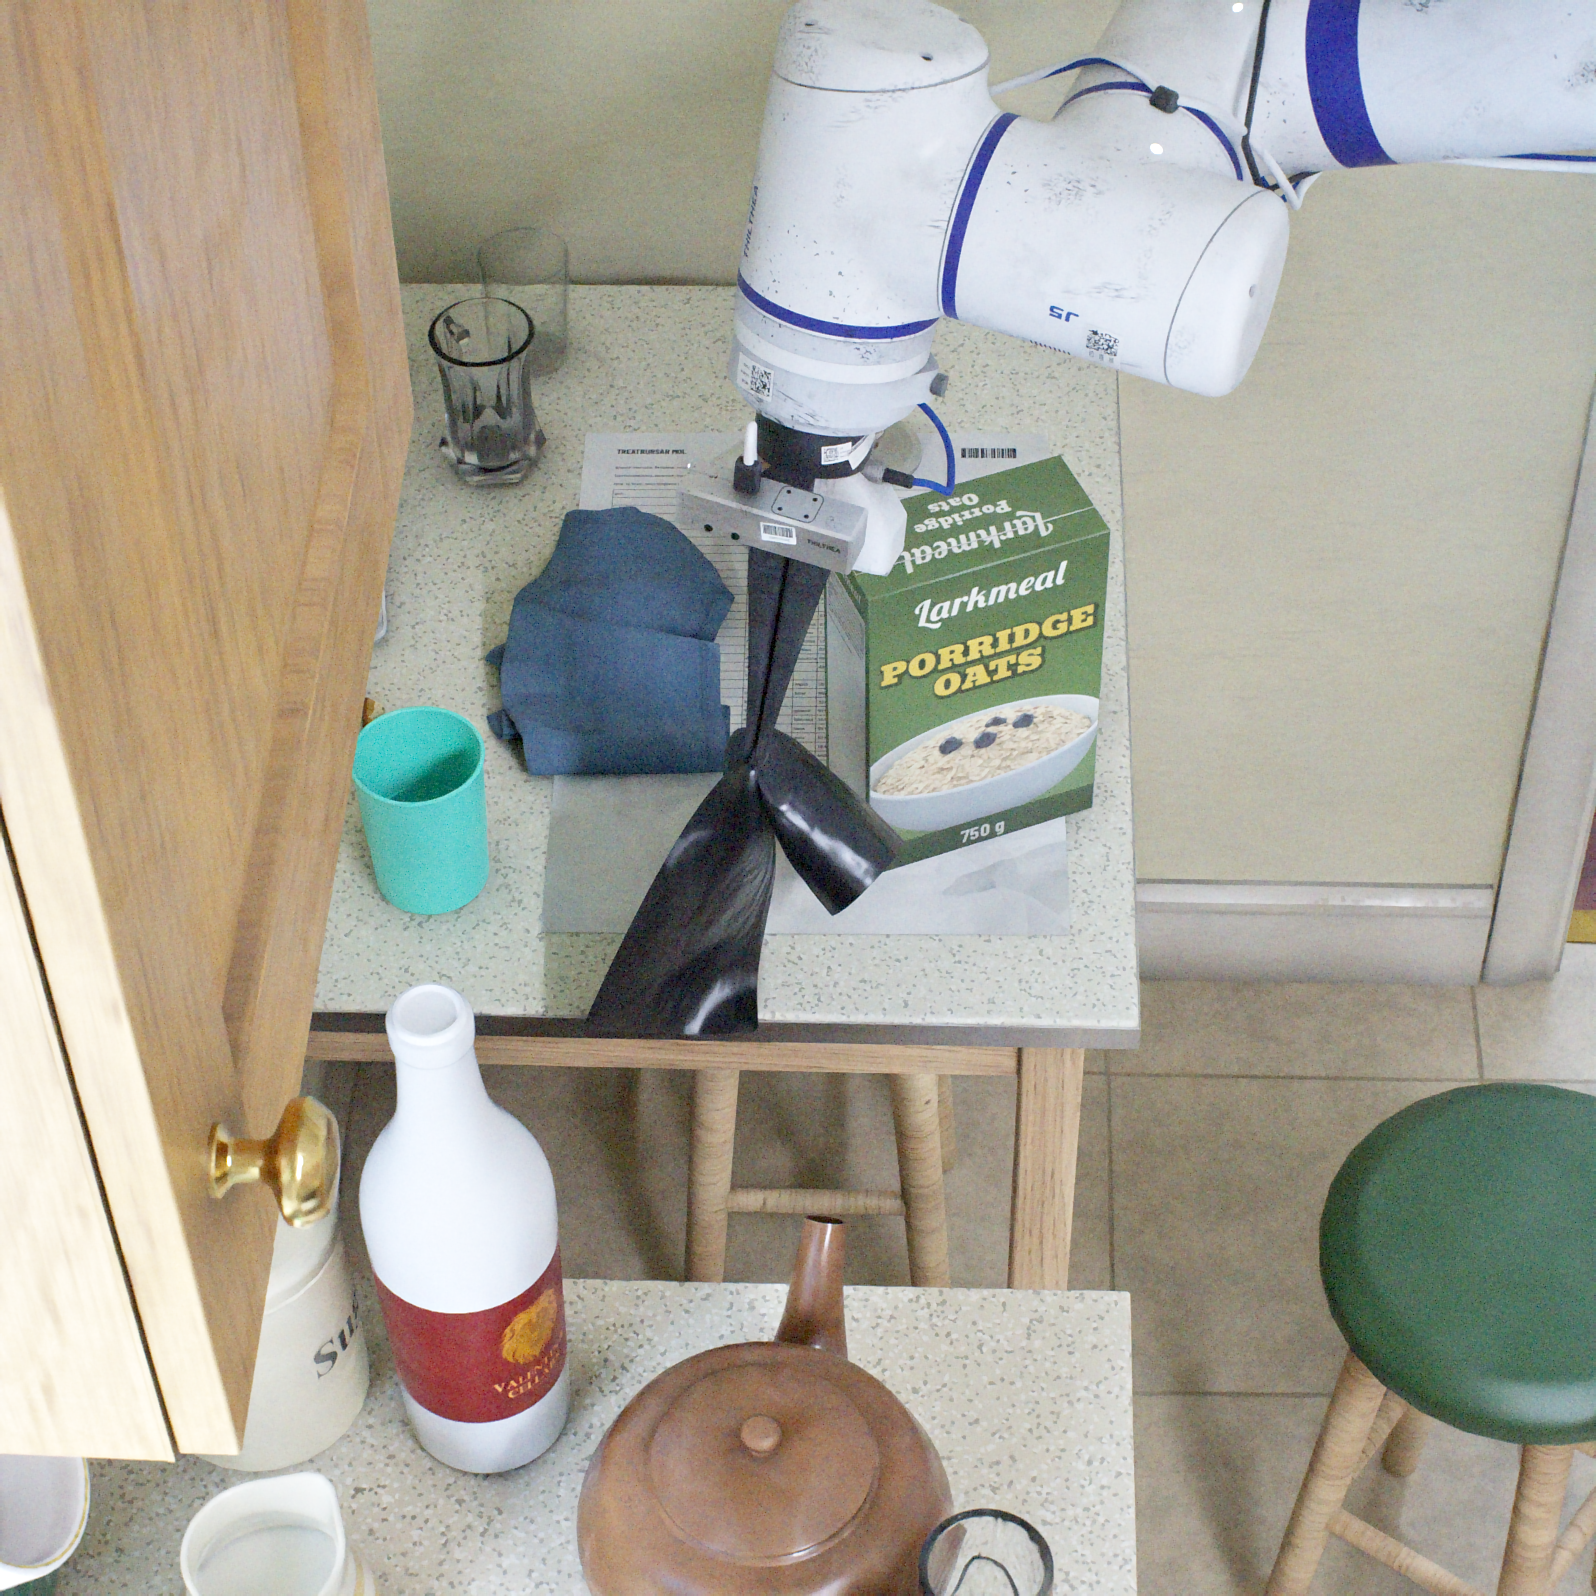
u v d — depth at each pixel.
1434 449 2.508
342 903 2.005
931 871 2.014
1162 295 1.589
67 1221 0.873
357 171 1.106
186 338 0.865
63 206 0.758
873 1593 1.419
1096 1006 1.946
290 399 1.008
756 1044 2.017
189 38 0.857
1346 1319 2.156
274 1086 0.998
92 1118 0.843
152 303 0.826
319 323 1.052
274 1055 0.997
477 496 2.234
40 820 0.764
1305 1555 2.404
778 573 1.776
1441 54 1.614
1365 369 2.456
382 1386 1.596
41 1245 0.881
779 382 1.683
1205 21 1.679
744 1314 1.620
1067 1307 1.619
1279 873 2.848
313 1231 1.490
